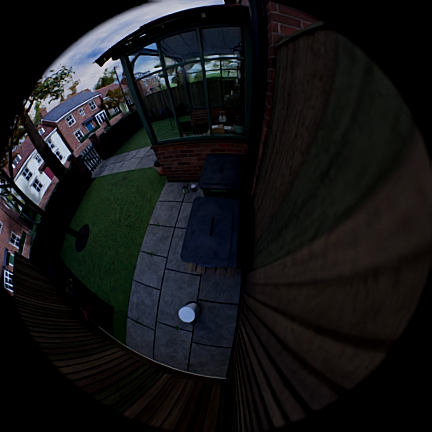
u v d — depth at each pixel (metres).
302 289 0.231
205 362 0.823
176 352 0.897
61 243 1.760
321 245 0.200
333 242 0.164
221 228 0.979
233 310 1.180
